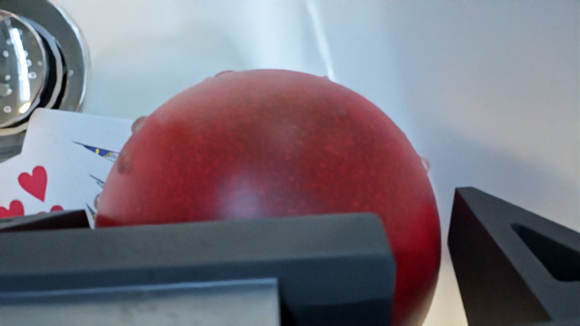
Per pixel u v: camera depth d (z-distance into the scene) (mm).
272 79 98
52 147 157
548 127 116
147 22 163
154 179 85
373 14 158
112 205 91
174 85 161
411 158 100
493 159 137
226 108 89
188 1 163
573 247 83
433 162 154
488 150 138
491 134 135
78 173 158
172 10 163
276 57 163
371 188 85
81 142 158
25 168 156
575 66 105
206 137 85
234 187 79
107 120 159
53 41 160
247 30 163
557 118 113
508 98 126
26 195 156
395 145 97
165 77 161
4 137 158
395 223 87
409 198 91
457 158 149
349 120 92
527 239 91
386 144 94
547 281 75
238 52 162
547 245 87
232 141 84
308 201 80
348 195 82
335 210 81
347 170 84
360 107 99
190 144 85
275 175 80
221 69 163
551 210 122
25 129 159
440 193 155
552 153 117
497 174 137
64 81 160
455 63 141
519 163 128
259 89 94
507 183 134
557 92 111
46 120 158
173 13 163
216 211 79
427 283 94
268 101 90
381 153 91
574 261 84
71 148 158
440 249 103
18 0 159
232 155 82
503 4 119
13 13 159
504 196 136
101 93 162
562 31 105
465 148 146
